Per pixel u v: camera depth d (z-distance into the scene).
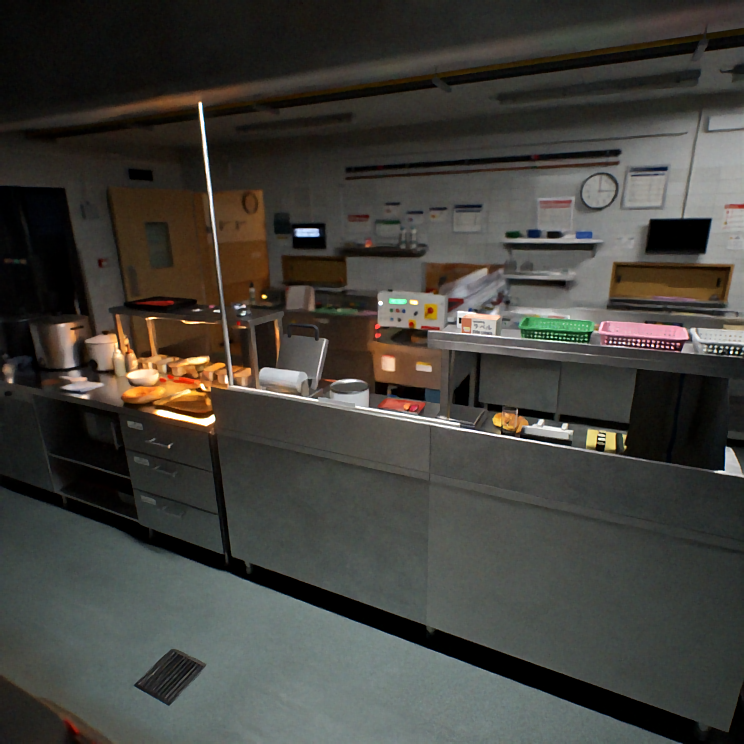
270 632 2.177
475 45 0.556
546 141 4.222
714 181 3.838
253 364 2.588
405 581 2.021
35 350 3.172
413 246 4.905
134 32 0.801
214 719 1.802
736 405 3.604
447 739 1.719
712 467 1.639
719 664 1.548
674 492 1.459
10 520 3.033
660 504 1.486
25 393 2.915
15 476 3.266
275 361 5.377
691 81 3.108
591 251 4.354
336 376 5.076
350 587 2.171
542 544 1.699
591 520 1.598
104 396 2.677
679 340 1.388
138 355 5.666
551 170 4.312
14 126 0.966
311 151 5.206
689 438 1.640
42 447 3.014
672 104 3.817
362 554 2.083
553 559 1.697
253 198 7.339
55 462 3.082
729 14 0.478
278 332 2.756
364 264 5.364
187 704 1.860
